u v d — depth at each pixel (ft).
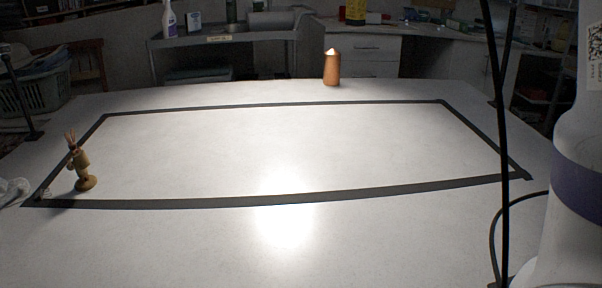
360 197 2.133
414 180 2.297
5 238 1.585
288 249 1.726
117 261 1.559
